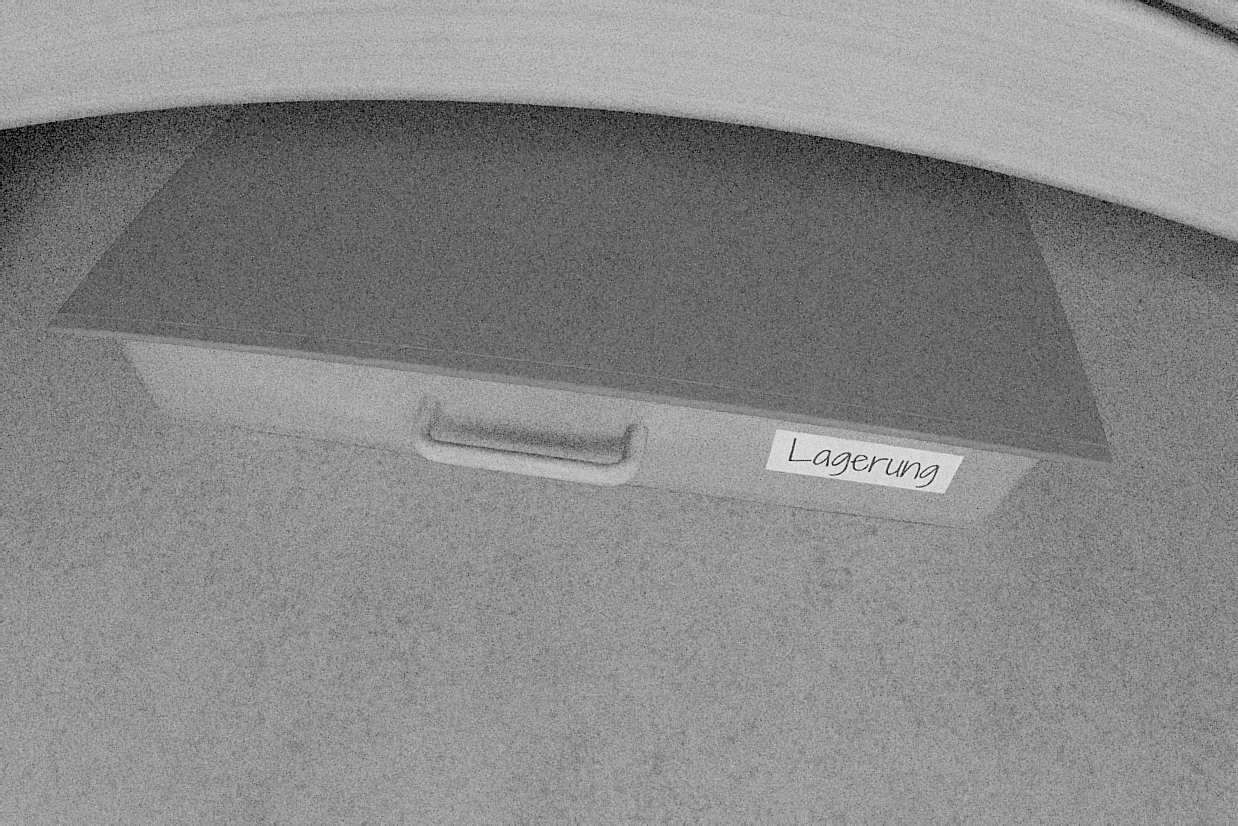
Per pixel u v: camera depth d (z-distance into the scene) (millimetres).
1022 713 424
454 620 447
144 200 711
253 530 474
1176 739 409
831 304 459
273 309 432
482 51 246
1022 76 226
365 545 474
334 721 402
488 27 239
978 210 545
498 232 484
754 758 406
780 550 491
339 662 424
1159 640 455
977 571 487
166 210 498
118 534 462
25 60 241
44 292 616
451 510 495
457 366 410
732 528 499
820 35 229
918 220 527
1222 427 590
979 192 563
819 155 572
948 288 479
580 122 581
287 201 503
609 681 430
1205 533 514
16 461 491
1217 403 610
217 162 539
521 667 432
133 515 472
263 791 371
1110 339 650
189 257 463
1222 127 219
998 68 226
